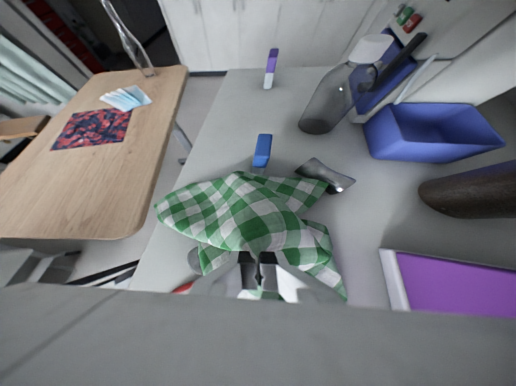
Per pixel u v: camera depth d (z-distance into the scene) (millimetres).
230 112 305
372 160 217
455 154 179
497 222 164
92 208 271
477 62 154
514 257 147
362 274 152
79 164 331
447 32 137
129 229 244
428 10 154
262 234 91
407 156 196
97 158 335
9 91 1090
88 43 2352
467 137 188
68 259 1013
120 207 267
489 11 121
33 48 845
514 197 122
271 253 81
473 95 185
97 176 309
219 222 136
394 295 136
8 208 290
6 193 309
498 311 82
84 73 1108
